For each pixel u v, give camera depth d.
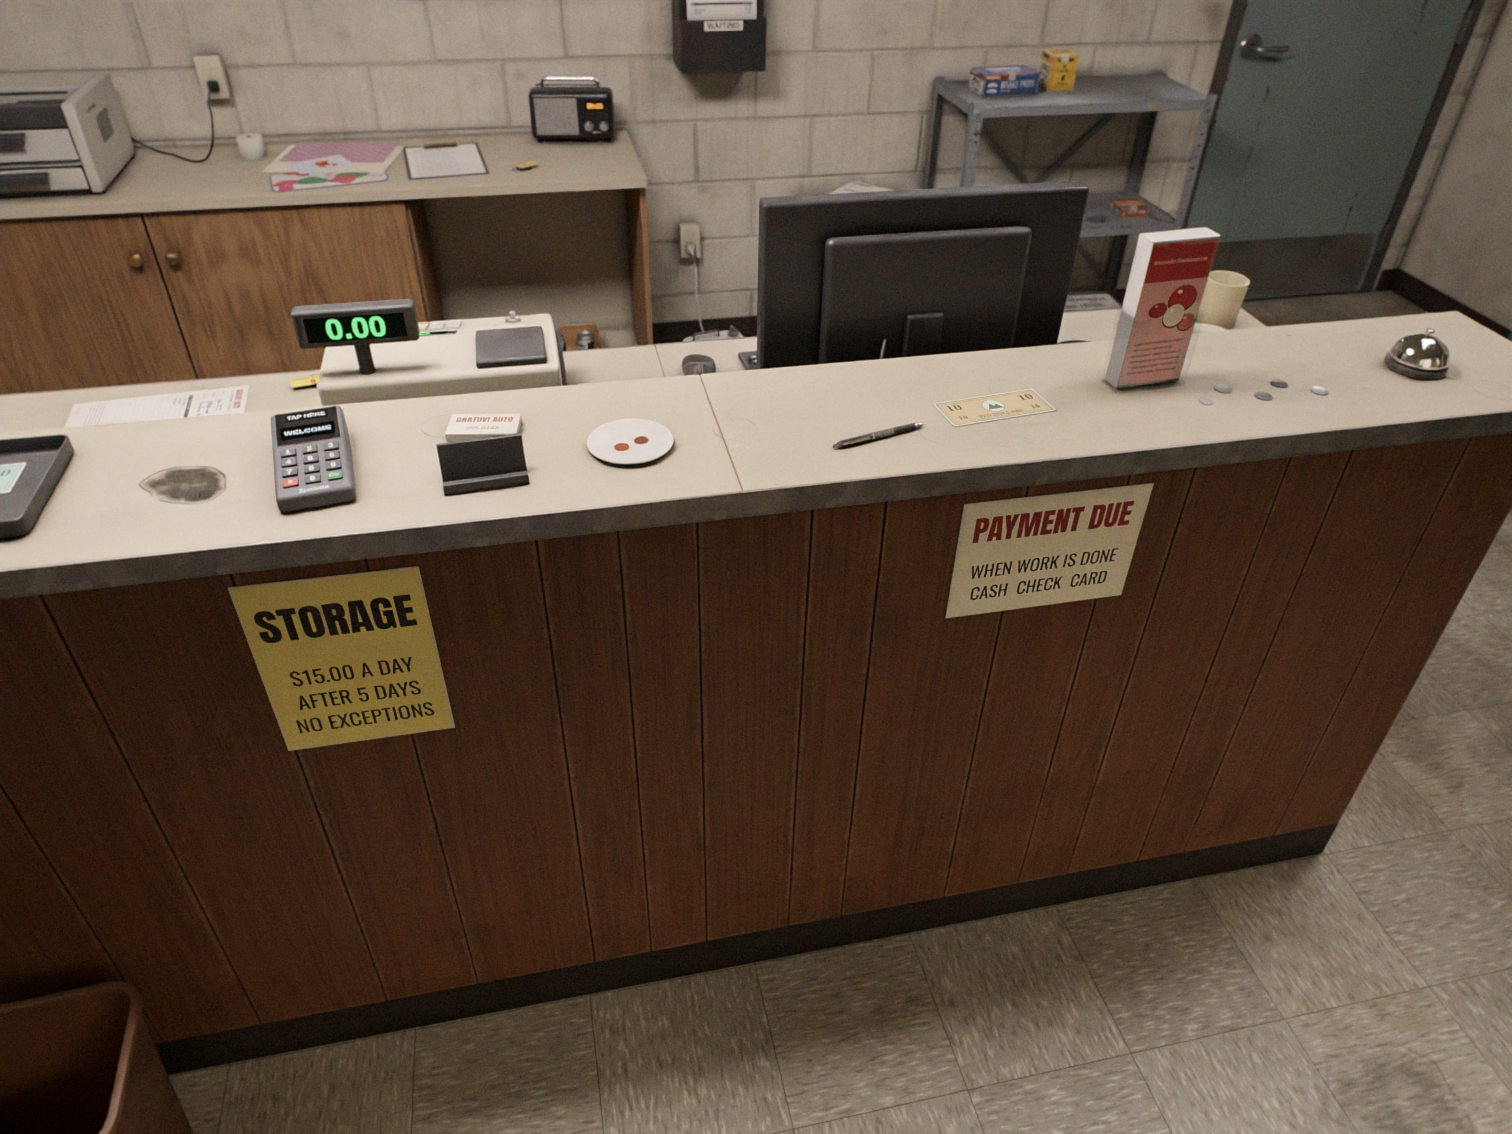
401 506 1.219
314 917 1.612
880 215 1.513
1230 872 2.147
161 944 1.573
